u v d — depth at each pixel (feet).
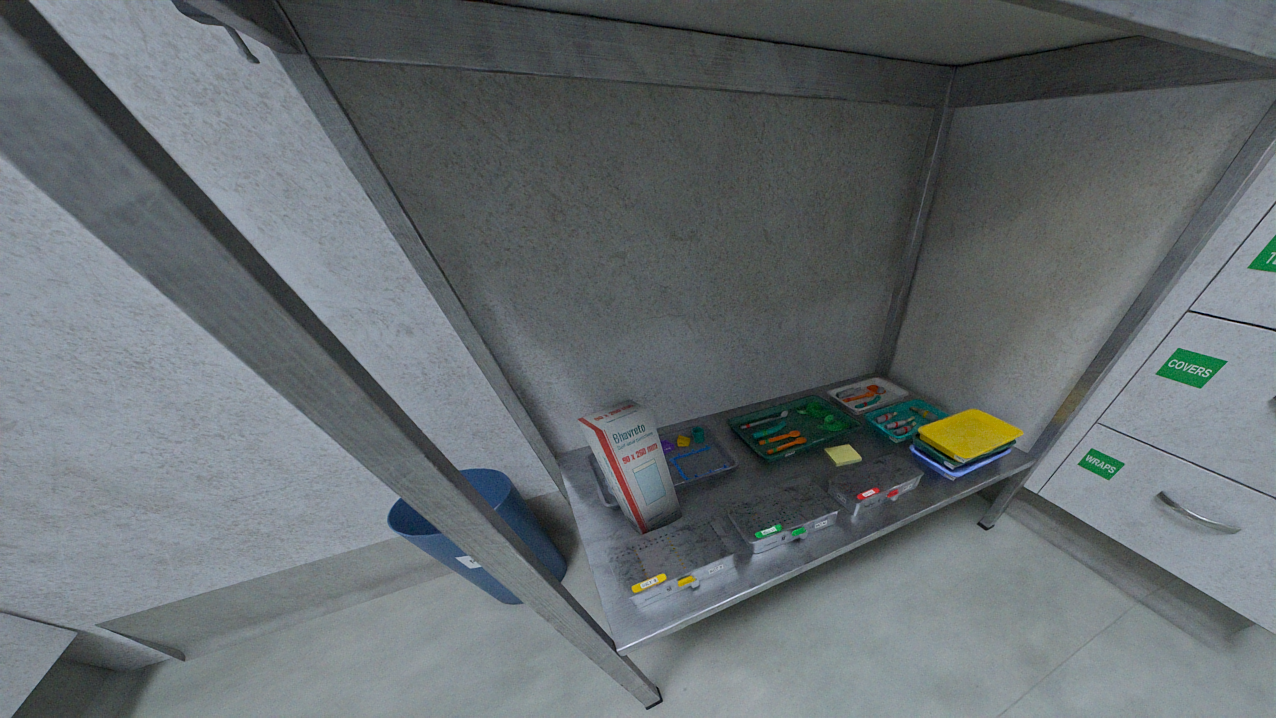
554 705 2.347
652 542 1.980
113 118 0.407
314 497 2.322
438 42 1.382
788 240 2.670
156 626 2.370
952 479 2.550
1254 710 2.360
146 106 1.298
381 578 2.891
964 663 2.564
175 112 1.329
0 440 1.617
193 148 1.389
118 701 2.334
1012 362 2.921
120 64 1.234
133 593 2.205
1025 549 3.319
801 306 3.081
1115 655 2.615
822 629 2.740
